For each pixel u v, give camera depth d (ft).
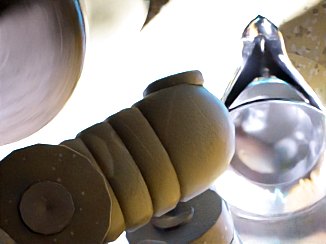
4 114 0.782
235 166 1.327
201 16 1.272
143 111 0.413
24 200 0.388
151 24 1.280
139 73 1.302
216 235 0.448
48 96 0.780
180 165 0.411
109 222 0.397
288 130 1.303
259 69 1.121
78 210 0.394
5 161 0.389
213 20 1.273
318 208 1.302
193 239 0.442
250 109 1.299
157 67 1.297
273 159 1.318
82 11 0.771
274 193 1.329
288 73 1.055
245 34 0.958
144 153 0.406
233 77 0.984
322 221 1.234
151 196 0.413
